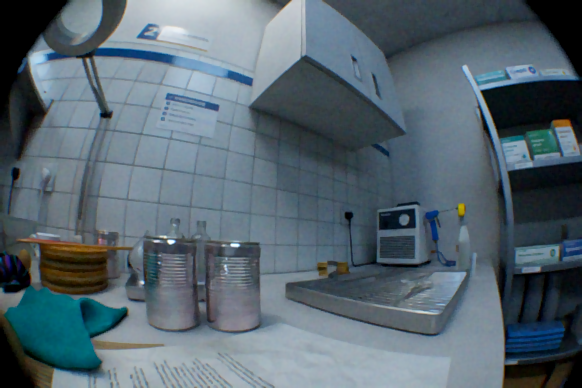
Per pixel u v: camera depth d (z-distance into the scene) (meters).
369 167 1.169
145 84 0.450
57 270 0.146
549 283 0.345
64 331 0.064
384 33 1.063
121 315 0.167
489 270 0.472
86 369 0.056
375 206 1.168
